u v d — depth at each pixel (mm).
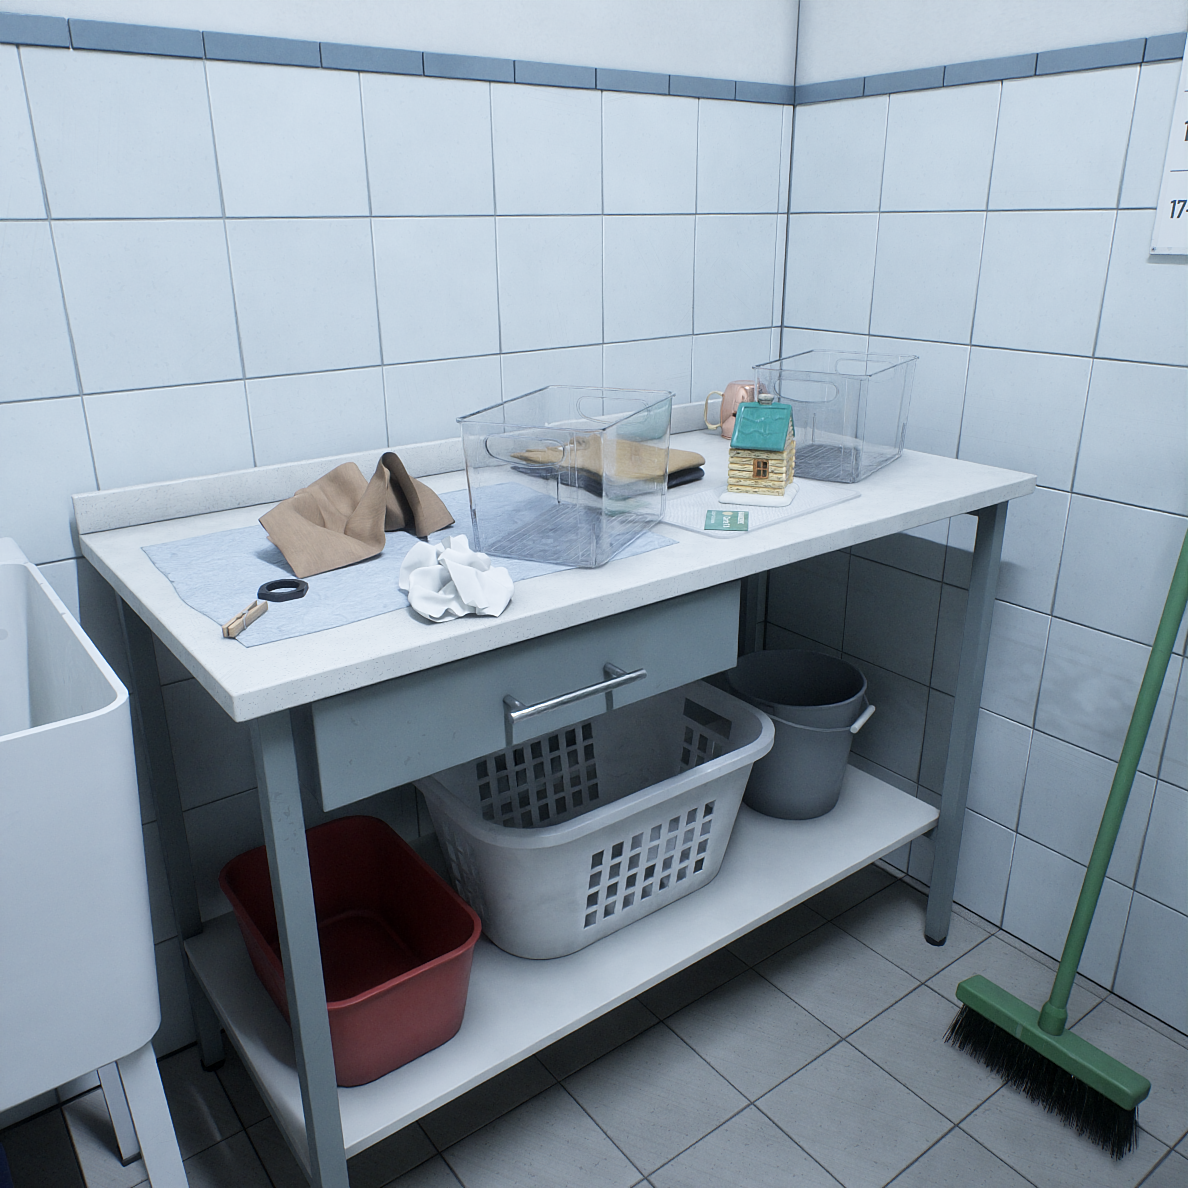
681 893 1521
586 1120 1450
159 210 1241
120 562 1156
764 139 1787
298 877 947
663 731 1717
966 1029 1587
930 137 1608
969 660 1601
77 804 790
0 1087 831
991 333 1596
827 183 1783
